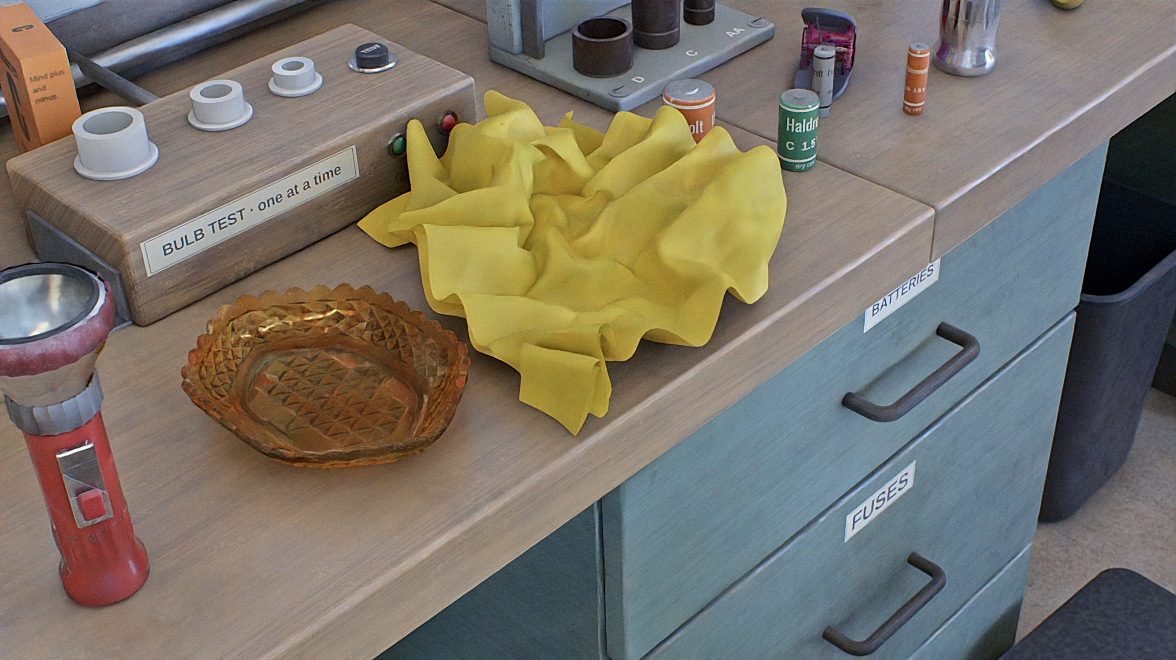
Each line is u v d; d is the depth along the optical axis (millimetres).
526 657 1053
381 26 1203
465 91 988
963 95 1085
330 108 959
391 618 727
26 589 712
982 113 1062
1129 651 1410
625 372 834
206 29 1144
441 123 981
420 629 1156
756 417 961
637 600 945
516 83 1118
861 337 1021
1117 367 1899
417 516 746
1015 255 1148
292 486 766
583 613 971
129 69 1137
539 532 788
